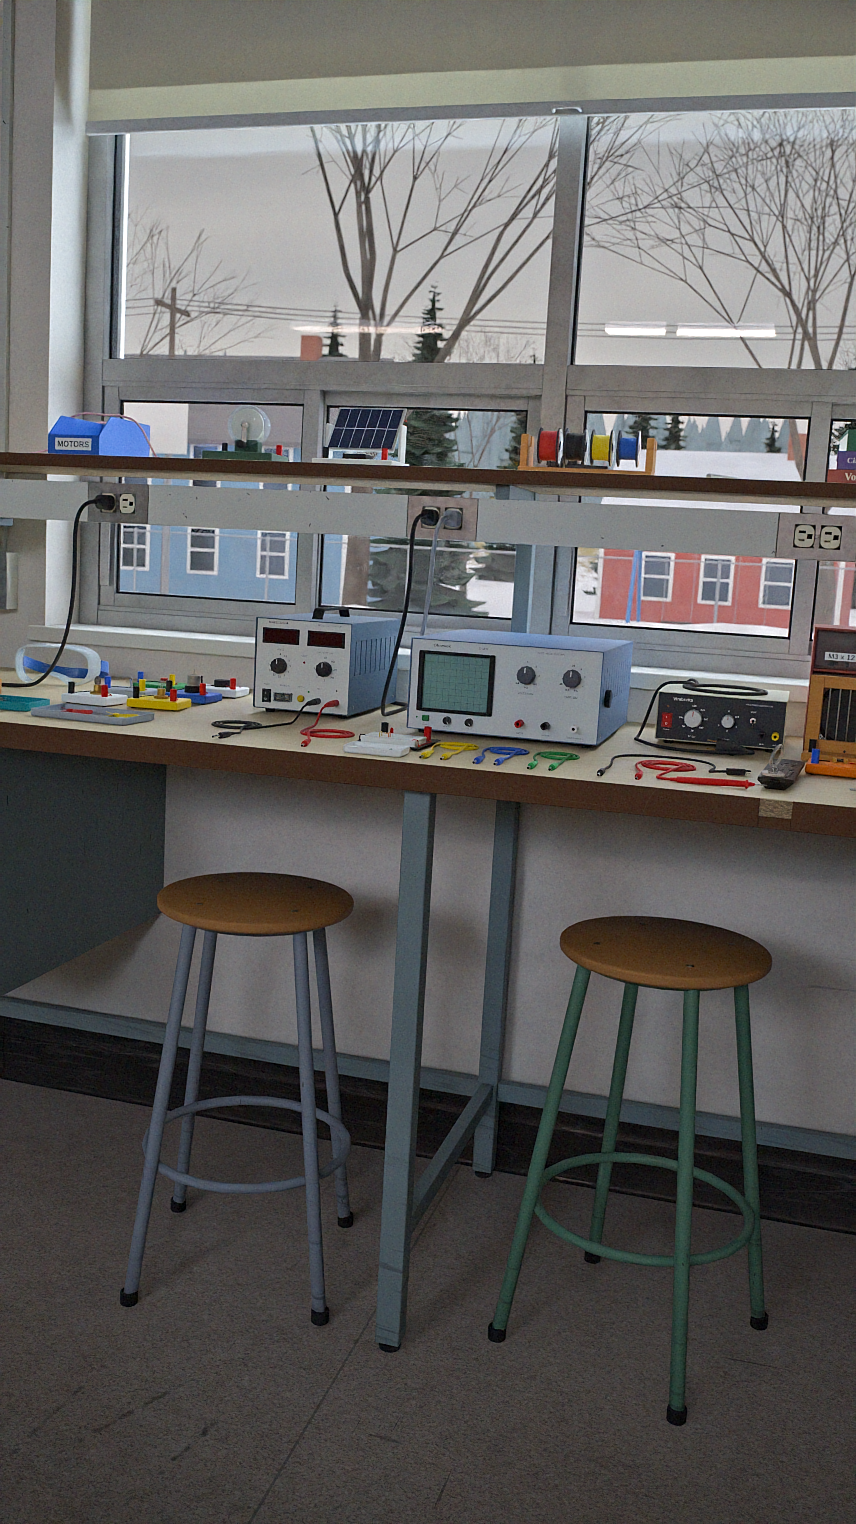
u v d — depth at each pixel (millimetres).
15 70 2536
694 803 1662
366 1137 2615
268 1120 2672
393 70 2419
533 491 2292
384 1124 2600
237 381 2631
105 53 2572
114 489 2324
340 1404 1816
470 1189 2465
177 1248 2198
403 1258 1911
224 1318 2005
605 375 2429
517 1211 2391
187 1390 1826
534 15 2336
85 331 2709
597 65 2318
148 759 1871
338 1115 2245
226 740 1868
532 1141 2517
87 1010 2775
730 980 1793
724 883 2363
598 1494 1664
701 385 2383
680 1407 1810
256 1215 2323
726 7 2246
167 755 1861
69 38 2550
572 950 1878
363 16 2421
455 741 1988
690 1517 1630
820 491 1965
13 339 2614
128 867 2529
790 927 2341
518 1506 1635
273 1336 1966
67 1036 2784
